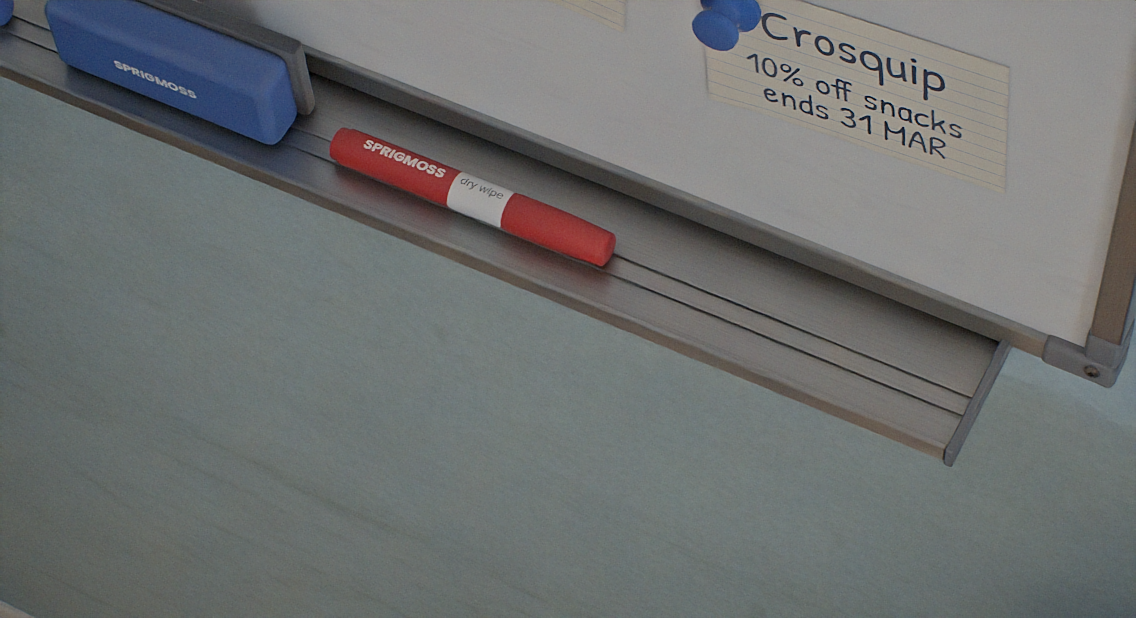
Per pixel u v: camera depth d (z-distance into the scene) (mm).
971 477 1235
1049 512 1226
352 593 1716
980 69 975
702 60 1056
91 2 1172
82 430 1722
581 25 1076
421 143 1178
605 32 1072
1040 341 1089
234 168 1174
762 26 1018
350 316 1409
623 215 1152
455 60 1141
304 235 1362
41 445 1780
